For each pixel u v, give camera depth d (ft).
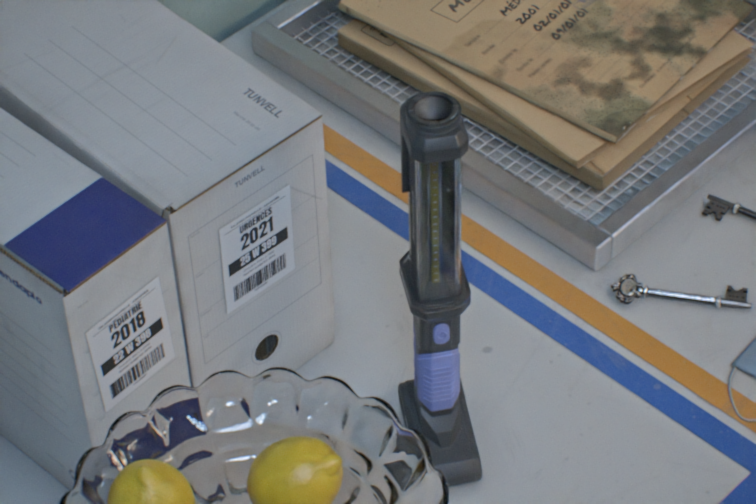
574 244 5.506
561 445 5.069
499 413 5.151
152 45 4.952
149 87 4.835
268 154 4.677
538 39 5.980
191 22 6.226
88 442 4.719
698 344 5.304
